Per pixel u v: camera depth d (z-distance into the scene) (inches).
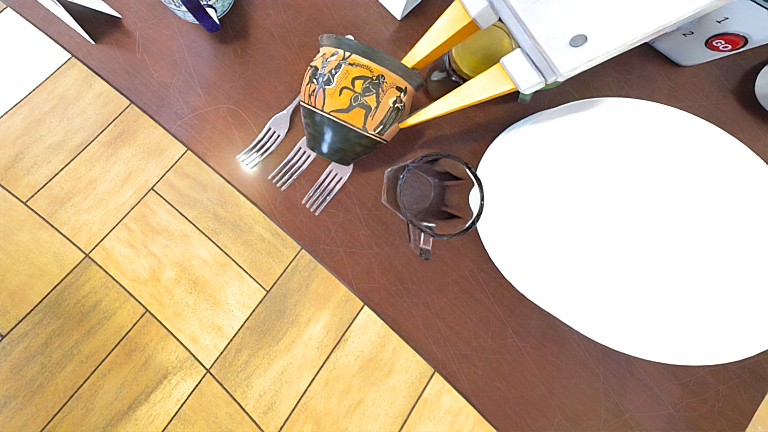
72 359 41.18
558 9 5.95
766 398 39.55
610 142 11.02
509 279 11.21
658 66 13.18
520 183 10.62
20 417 40.49
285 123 12.78
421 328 11.78
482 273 12.04
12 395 40.85
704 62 13.16
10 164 45.18
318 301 41.38
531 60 6.74
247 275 42.09
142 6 14.11
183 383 40.36
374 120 8.37
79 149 45.34
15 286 42.69
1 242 43.58
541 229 10.68
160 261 42.65
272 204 12.61
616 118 10.83
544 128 10.75
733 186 10.48
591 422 11.33
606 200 10.80
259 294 41.68
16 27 48.34
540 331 11.72
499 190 10.39
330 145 8.96
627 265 10.49
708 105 12.90
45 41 47.97
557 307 9.82
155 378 40.55
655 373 11.53
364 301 11.99
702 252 10.50
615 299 10.19
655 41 12.93
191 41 13.82
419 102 13.16
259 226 43.06
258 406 39.77
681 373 11.54
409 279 12.05
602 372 11.53
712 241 10.50
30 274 42.86
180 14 13.39
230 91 13.42
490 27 10.15
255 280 42.05
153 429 39.78
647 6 5.33
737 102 12.89
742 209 10.39
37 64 47.43
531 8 6.18
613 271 10.46
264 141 12.97
